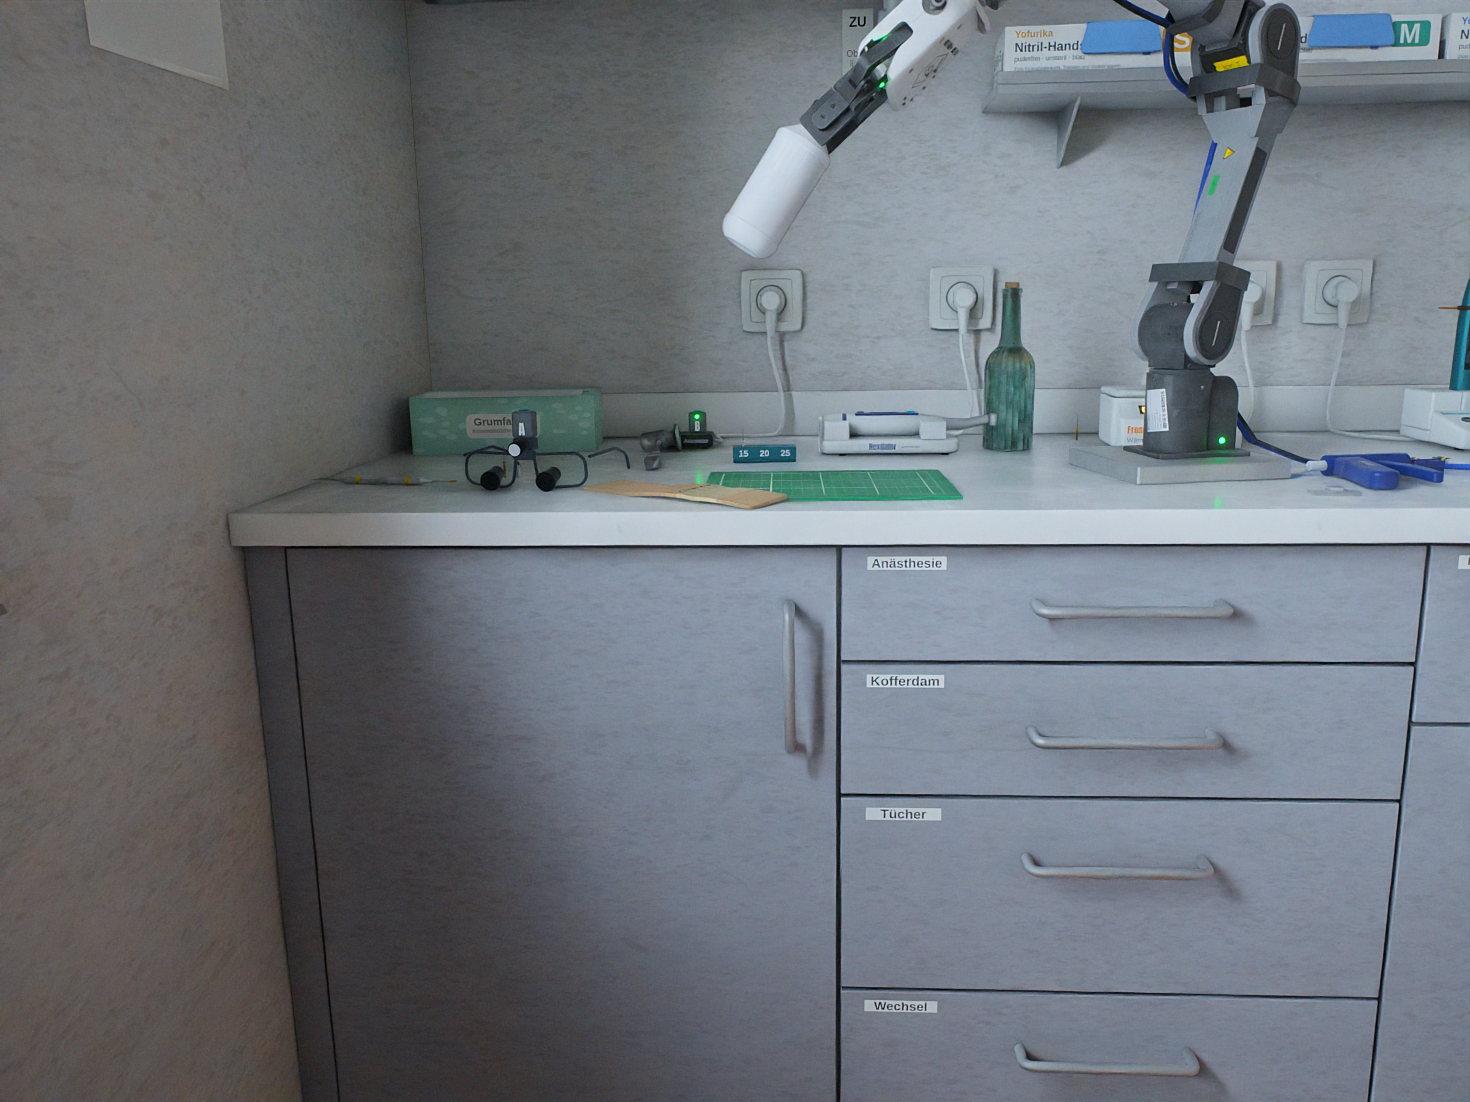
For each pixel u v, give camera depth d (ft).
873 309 5.172
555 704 3.625
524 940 3.800
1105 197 5.017
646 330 5.250
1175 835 3.592
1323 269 4.983
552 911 3.773
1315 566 3.396
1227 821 3.573
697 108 5.041
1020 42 4.528
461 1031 3.884
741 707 3.590
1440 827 3.537
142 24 3.059
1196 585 3.428
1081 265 5.080
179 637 3.236
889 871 3.674
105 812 2.898
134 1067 3.019
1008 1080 3.801
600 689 3.606
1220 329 3.830
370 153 4.629
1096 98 4.644
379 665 3.633
